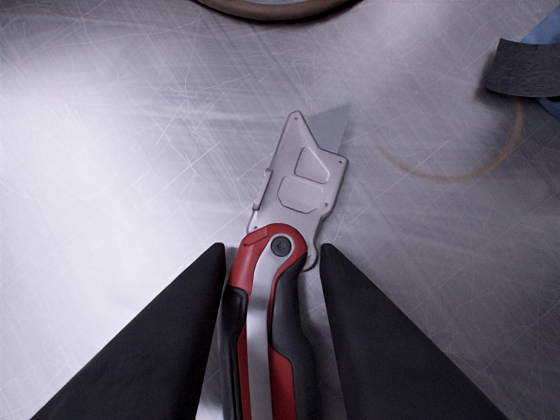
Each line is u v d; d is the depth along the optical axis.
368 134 0.163
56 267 0.149
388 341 0.091
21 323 0.144
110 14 0.172
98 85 0.165
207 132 0.162
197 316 0.100
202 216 0.154
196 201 0.155
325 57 0.170
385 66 0.170
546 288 0.152
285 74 0.168
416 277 0.151
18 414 0.138
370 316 0.100
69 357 0.142
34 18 0.171
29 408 0.138
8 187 0.155
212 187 0.157
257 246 0.131
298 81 0.167
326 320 0.147
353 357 0.089
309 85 0.167
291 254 0.131
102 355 0.086
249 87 0.166
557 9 0.173
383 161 0.161
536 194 0.160
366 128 0.164
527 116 0.167
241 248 0.133
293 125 0.149
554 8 0.178
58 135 0.160
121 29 0.171
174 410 0.075
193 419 0.087
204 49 0.170
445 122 0.165
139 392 0.076
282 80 0.167
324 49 0.171
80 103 0.163
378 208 0.157
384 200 0.157
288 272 0.130
